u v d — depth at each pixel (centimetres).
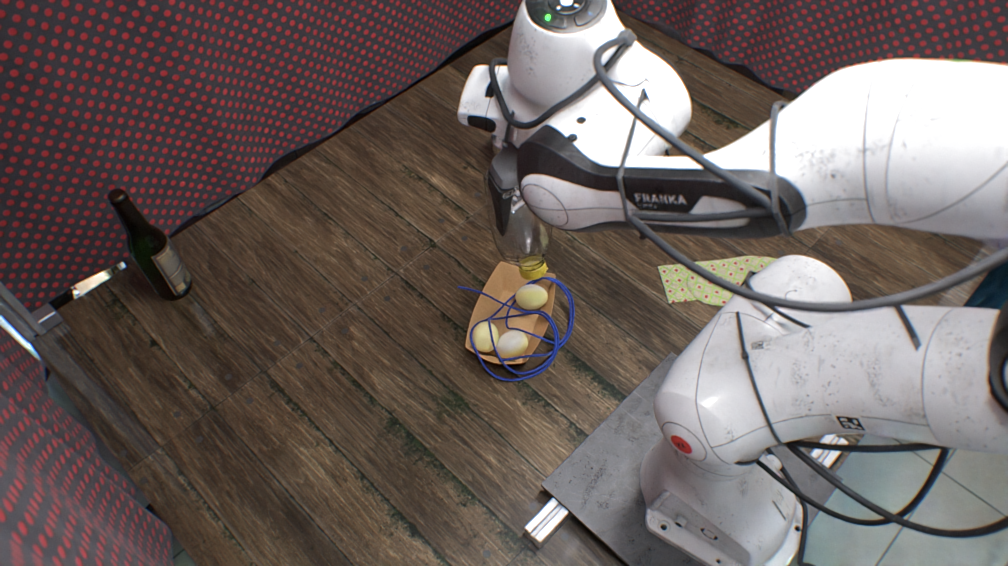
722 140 145.5
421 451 108.3
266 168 141.5
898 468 187.0
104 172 116.2
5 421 67.2
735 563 94.3
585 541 100.6
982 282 169.1
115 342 119.6
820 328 63.2
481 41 289.4
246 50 124.2
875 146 46.9
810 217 51.8
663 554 95.9
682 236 131.5
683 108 65.6
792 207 50.6
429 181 139.7
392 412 112.0
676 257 52.8
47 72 101.4
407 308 123.0
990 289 168.2
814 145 49.1
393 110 151.4
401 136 146.9
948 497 182.5
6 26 94.6
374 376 115.6
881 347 58.2
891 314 59.9
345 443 109.2
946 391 53.7
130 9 105.4
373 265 128.3
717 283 49.7
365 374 115.8
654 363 116.6
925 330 56.3
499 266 122.8
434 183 139.4
